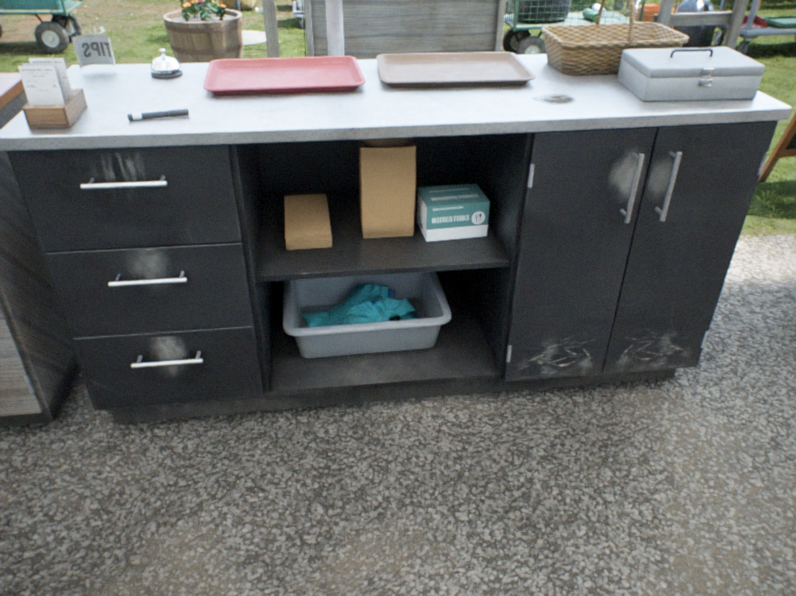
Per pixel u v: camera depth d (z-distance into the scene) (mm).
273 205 2093
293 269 1763
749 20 5473
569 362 1972
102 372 1783
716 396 2085
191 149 1484
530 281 1794
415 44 5087
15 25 6607
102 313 1685
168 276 1650
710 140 1631
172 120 1514
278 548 1616
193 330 1747
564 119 1544
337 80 1791
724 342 2319
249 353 1809
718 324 2410
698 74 1611
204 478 1798
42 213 1523
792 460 1866
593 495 1755
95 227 1557
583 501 1739
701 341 1990
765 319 2437
